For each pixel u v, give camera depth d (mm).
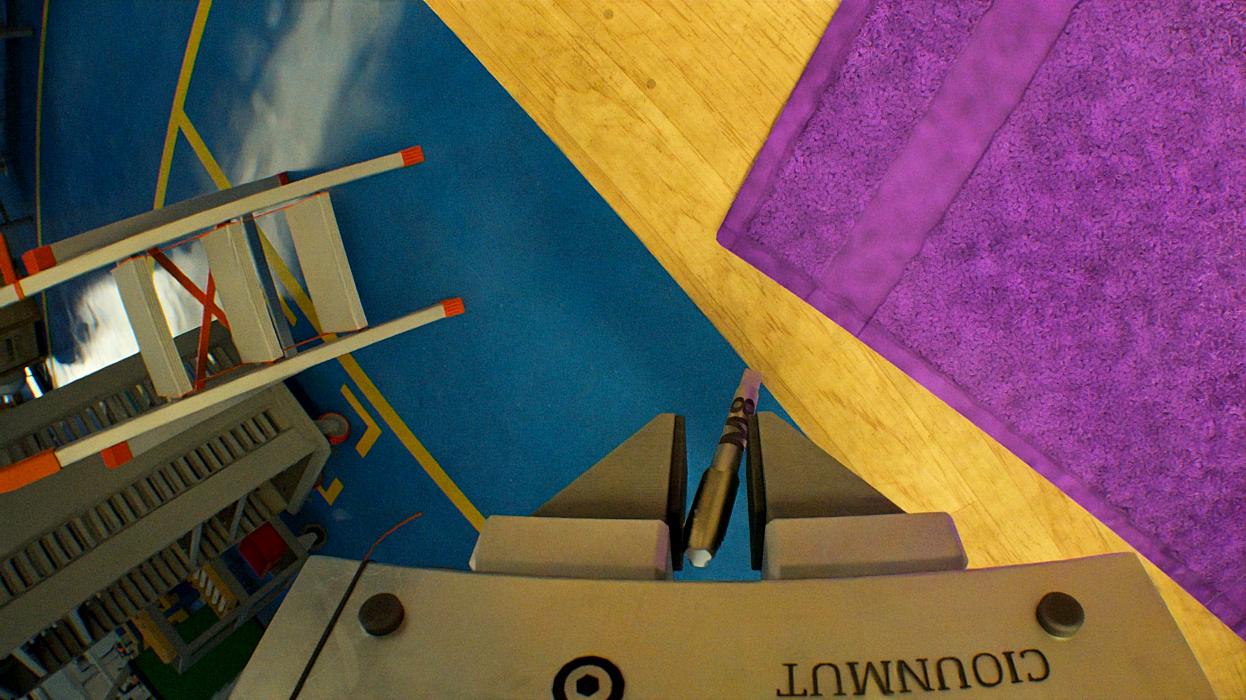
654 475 107
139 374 1518
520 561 86
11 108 2866
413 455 1928
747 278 272
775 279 262
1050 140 194
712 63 240
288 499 2110
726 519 107
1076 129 188
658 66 250
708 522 106
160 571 1663
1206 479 207
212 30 1623
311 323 1913
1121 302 202
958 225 221
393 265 1631
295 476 2000
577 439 1582
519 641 67
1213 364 192
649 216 280
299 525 2595
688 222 273
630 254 1311
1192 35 155
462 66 1298
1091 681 53
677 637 66
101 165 2342
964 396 245
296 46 1488
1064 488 239
